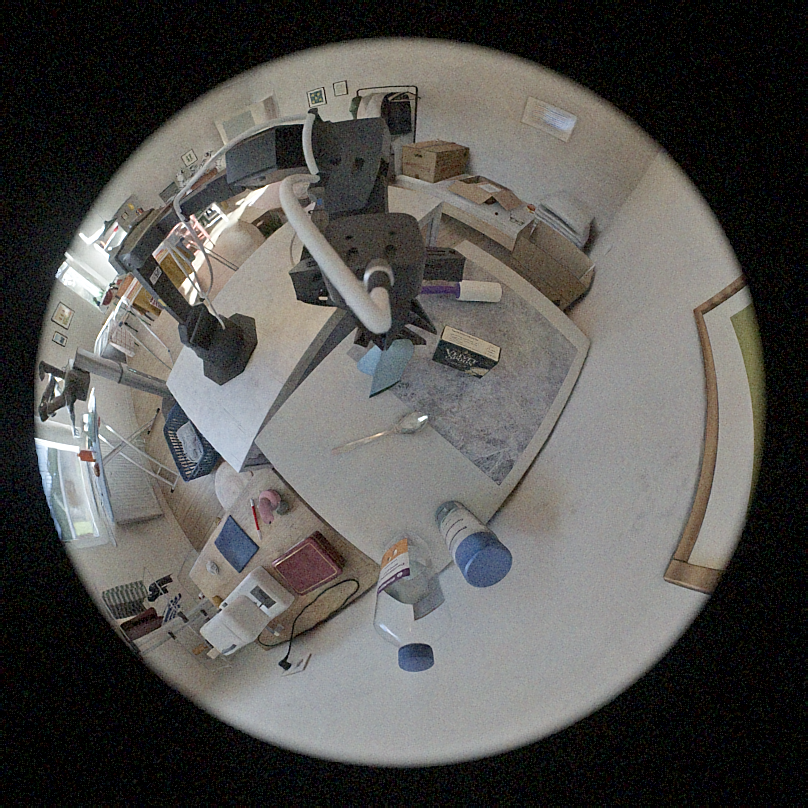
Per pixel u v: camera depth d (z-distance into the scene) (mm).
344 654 265
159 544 778
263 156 57
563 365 437
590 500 205
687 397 106
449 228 1726
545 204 896
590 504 200
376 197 112
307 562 469
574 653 54
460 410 415
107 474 562
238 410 437
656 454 134
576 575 138
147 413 1344
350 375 428
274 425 408
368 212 122
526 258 813
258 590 424
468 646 154
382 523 374
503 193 1239
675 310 151
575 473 272
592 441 278
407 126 1073
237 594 412
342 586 514
